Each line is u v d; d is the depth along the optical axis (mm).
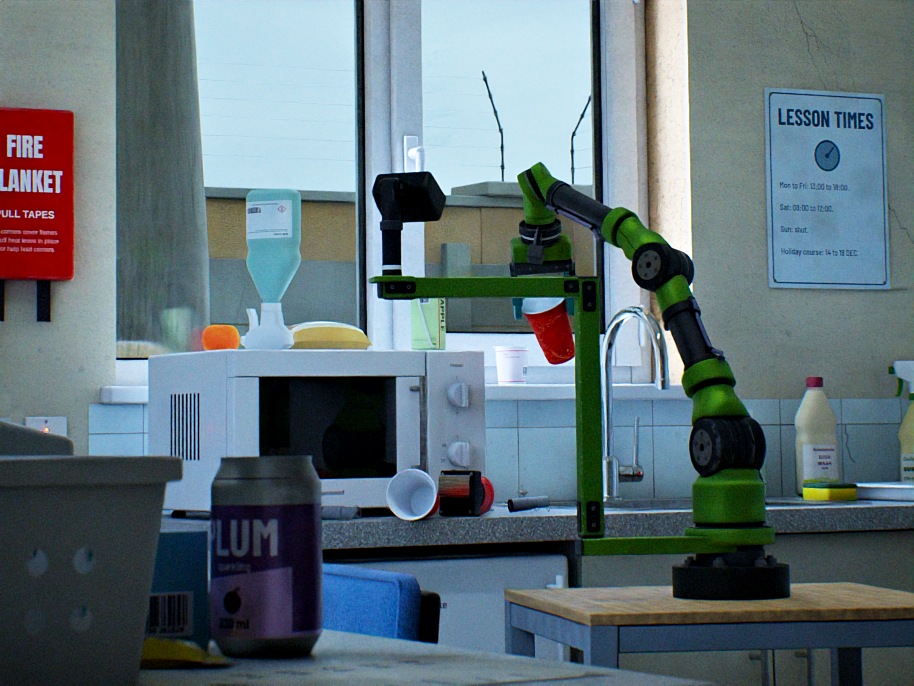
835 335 5303
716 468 3829
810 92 5317
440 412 4344
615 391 4987
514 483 4914
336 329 4458
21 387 4469
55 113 4494
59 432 4481
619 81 5251
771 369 5220
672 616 3552
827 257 5303
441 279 3781
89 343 4534
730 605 3667
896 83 5431
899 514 4565
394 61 5010
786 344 5243
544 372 5136
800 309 5267
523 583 4226
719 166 5201
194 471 4293
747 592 3774
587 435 3791
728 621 3565
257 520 1544
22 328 4478
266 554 1542
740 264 5206
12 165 4449
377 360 4296
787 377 5237
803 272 5272
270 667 1486
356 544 4057
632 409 5054
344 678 1406
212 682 1397
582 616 3571
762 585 3782
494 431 4903
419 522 4113
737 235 5208
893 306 5379
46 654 1264
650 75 5300
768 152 5255
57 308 4511
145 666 1489
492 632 4191
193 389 4308
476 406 4378
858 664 4132
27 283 4489
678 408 5105
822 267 5295
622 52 5260
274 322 4315
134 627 1288
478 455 4372
